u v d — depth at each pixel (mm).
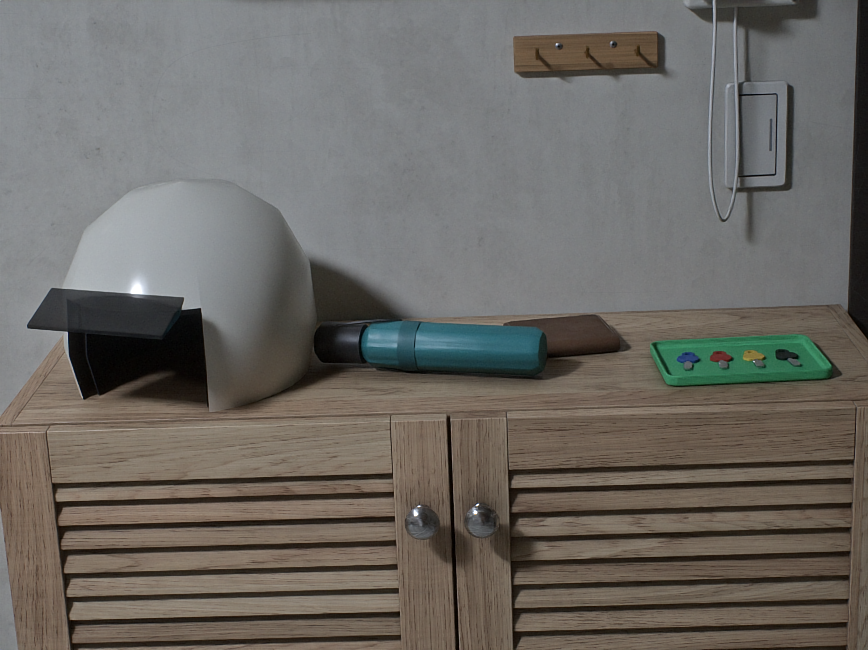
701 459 1641
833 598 1685
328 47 1880
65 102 1903
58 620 1704
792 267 1944
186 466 1653
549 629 1700
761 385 1686
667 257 1943
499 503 1658
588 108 1895
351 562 1683
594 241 1939
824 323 1876
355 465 1649
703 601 1688
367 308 1967
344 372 1777
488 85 1889
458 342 1729
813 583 1686
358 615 1708
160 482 1667
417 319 1952
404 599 1690
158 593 1696
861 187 1899
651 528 1666
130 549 1692
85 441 1647
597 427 1633
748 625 1705
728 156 1899
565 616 1700
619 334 1867
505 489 1654
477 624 1697
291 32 1876
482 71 1885
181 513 1672
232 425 1641
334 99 1897
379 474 1661
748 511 1666
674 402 1648
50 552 1682
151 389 1748
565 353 1793
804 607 1694
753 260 1943
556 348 1789
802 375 1691
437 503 1659
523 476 1655
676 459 1642
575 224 1934
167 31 1878
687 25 1866
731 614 1695
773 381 1693
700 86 1885
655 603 1690
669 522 1666
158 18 1874
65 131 1913
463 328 1738
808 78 1881
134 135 1913
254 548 1688
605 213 1930
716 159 1909
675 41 1871
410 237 1942
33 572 1689
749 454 1639
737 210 1926
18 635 1709
